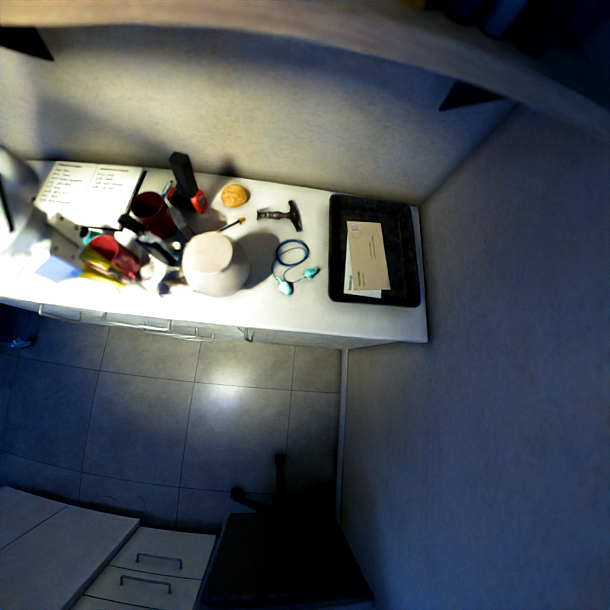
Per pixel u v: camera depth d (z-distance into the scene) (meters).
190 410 1.273
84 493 1.065
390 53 0.195
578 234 0.303
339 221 0.680
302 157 0.609
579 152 0.300
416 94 0.429
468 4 0.175
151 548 0.883
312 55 0.381
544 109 0.217
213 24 0.179
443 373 0.571
